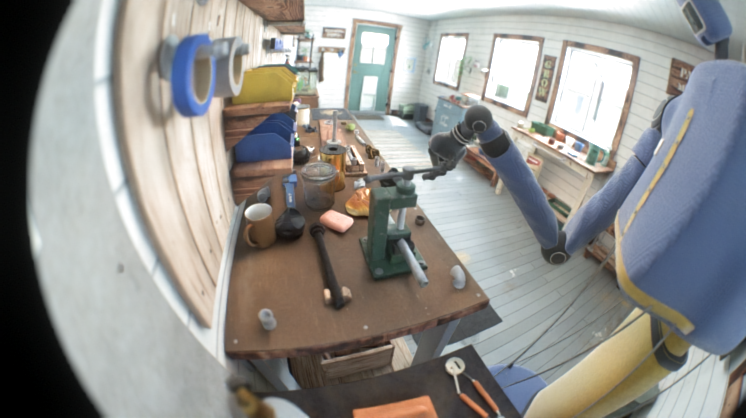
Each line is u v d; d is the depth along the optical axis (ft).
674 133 0.973
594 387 1.413
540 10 7.870
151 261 0.572
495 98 12.136
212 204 1.303
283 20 2.768
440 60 16.427
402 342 3.450
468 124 2.063
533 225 2.357
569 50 7.717
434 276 2.036
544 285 5.808
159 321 0.478
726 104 0.462
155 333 0.422
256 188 1.910
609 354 1.584
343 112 6.413
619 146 6.464
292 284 1.682
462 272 1.950
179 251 0.772
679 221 0.741
